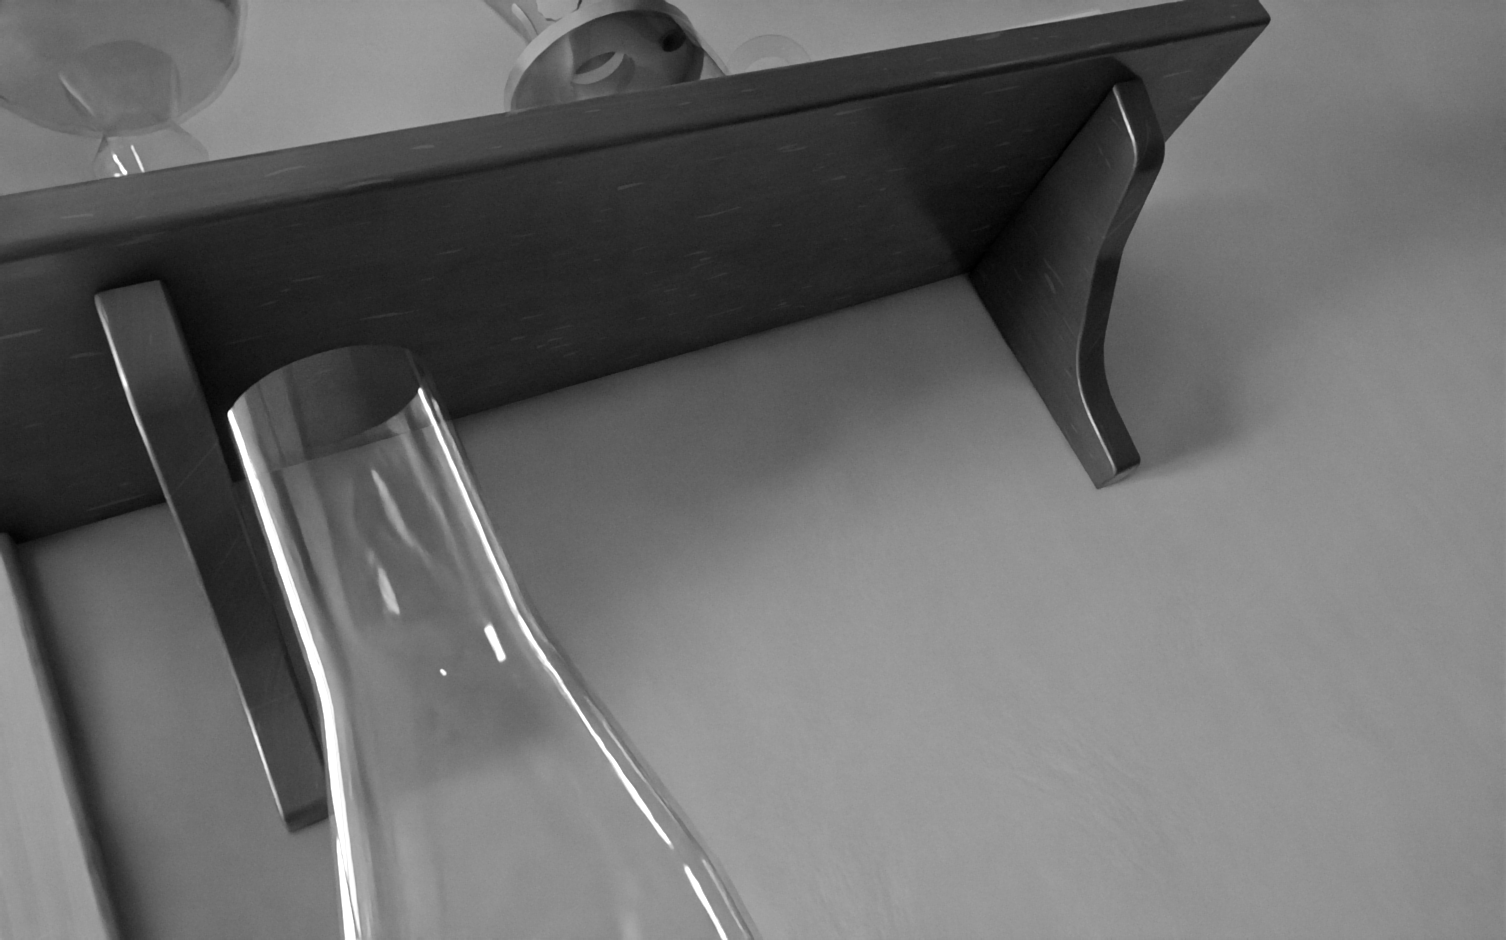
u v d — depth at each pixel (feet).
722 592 1.695
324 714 1.456
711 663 1.641
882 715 1.684
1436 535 2.189
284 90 1.857
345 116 1.870
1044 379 2.010
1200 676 1.883
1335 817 1.840
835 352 1.956
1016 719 1.748
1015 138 1.693
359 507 1.589
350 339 1.351
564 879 1.454
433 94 1.944
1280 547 2.058
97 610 1.430
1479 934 1.824
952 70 1.463
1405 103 2.831
